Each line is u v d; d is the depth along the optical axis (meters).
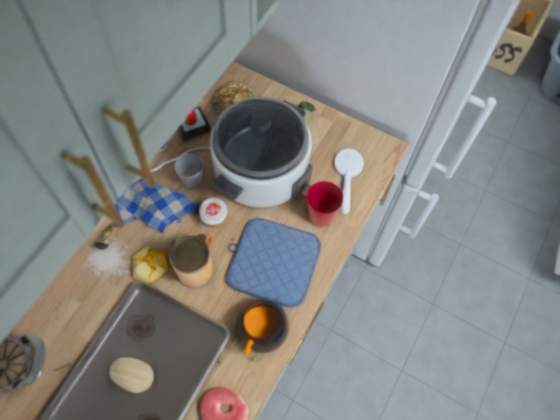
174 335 1.194
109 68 0.628
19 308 0.697
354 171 1.381
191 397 1.119
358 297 2.186
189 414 1.120
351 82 1.414
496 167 2.483
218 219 1.285
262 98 1.296
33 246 0.674
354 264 2.252
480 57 1.142
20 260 0.664
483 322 2.148
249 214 1.336
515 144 2.543
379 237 2.007
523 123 2.600
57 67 0.551
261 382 1.152
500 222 2.353
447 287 2.212
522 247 2.300
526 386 2.037
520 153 2.521
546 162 2.500
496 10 1.039
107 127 0.681
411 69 1.270
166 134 0.832
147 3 0.649
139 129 0.769
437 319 2.150
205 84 0.871
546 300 2.194
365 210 1.346
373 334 2.118
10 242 0.630
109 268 1.264
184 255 1.172
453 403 2.004
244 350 1.133
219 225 1.314
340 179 1.386
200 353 1.176
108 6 0.589
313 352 2.082
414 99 1.342
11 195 0.593
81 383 1.143
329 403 1.997
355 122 1.470
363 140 1.443
